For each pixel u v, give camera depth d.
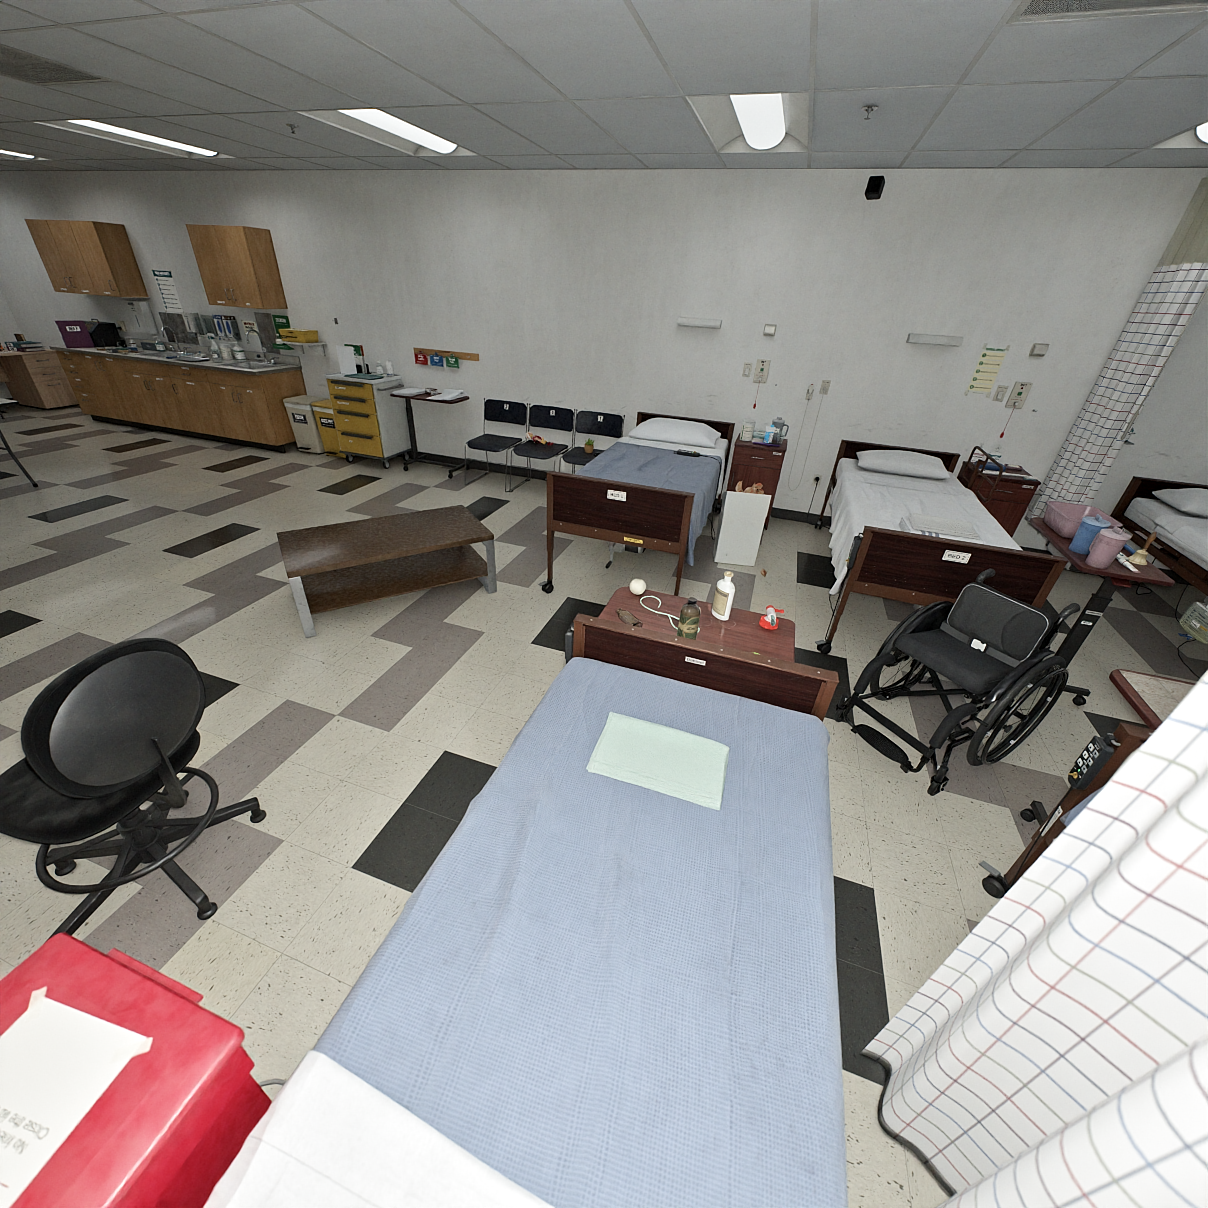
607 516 3.234
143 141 4.429
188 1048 0.820
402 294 5.301
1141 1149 0.516
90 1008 0.855
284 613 3.276
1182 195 3.331
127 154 4.797
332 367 5.980
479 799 1.376
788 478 4.939
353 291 5.457
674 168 4.084
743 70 2.256
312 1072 0.883
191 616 3.196
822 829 1.348
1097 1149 0.557
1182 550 3.434
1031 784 2.391
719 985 1.030
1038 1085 0.817
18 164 5.670
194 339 6.427
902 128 2.878
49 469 5.279
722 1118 0.864
